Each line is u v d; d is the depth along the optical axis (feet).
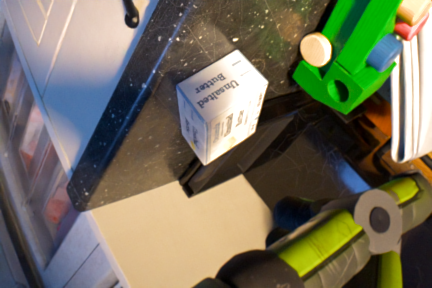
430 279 0.822
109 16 1.132
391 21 0.912
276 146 1.466
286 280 0.199
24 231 2.484
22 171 2.905
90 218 1.192
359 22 0.977
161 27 0.837
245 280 0.203
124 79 0.942
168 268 1.107
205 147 0.951
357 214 0.243
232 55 0.957
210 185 1.425
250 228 1.386
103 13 1.160
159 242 1.187
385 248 0.228
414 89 1.204
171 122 1.045
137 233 1.188
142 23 1.000
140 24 1.007
